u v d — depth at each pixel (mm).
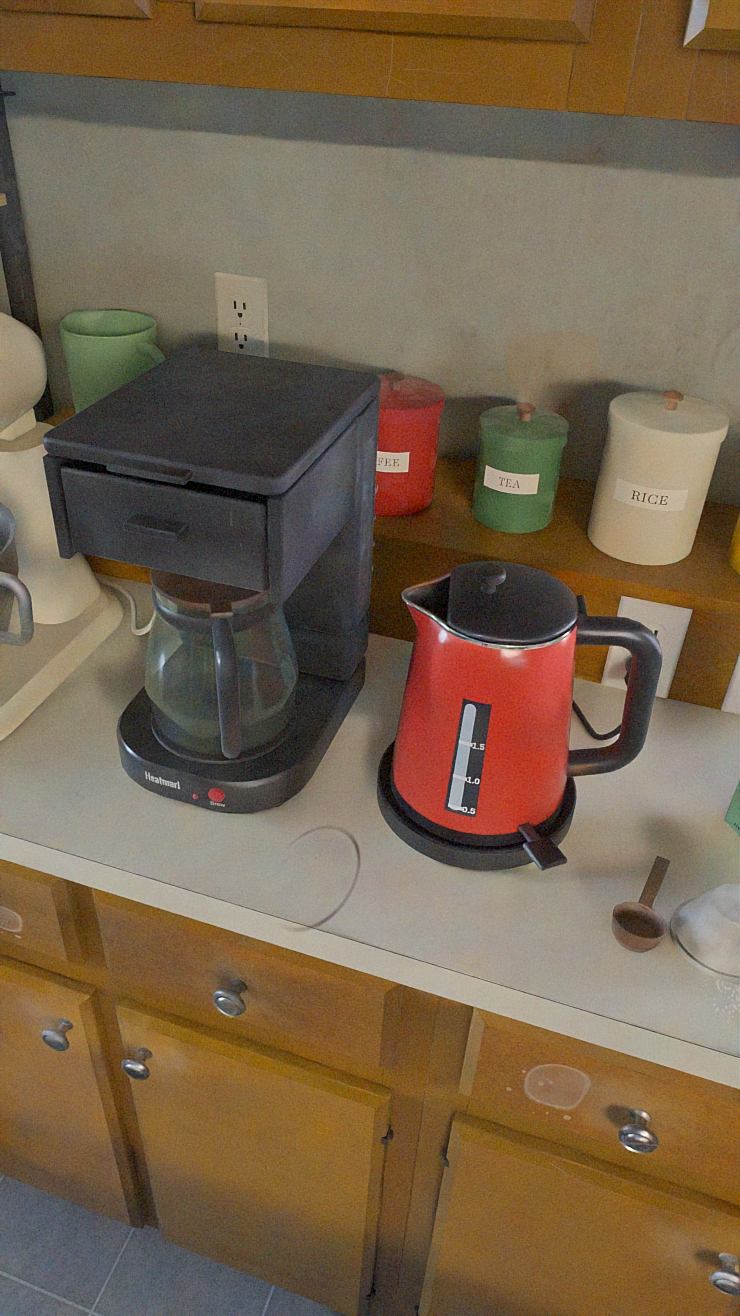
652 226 970
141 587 1138
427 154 1001
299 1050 916
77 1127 1143
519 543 982
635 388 1065
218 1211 1145
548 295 1040
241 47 723
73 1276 1339
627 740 792
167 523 666
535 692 715
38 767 874
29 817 821
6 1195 1425
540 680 711
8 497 952
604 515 953
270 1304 1320
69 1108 1120
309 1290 1190
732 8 599
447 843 789
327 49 705
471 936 735
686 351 1026
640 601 936
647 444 884
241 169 1073
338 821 831
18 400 870
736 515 1054
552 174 973
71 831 810
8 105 1119
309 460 666
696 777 895
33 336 900
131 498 672
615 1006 688
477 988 713
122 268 1188
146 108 1069
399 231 1054
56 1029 982
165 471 636
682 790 880
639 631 730
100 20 746
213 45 729
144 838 806
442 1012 806
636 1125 740
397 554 1004
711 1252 841
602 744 930
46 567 994
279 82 728
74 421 691
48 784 856
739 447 1064
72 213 1169
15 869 870
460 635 701
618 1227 868
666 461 886
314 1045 902
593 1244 900
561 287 1031
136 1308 1310
